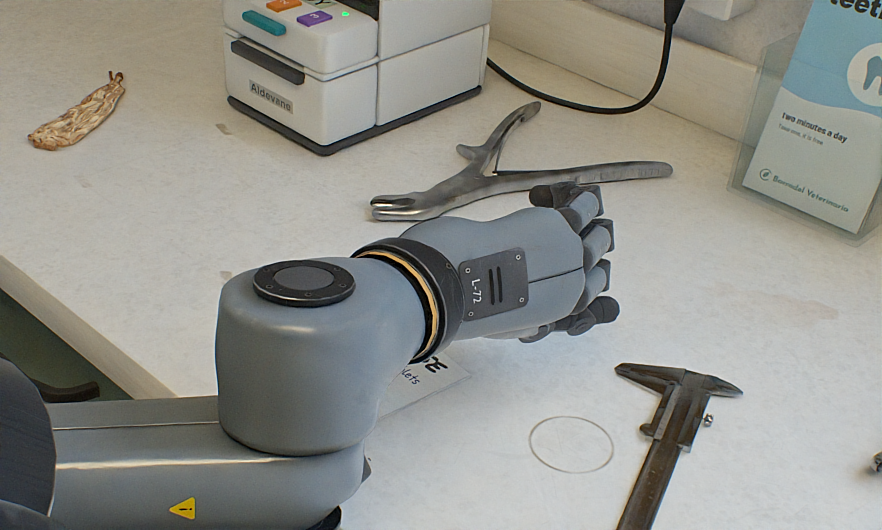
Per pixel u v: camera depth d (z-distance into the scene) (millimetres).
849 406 710
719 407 702
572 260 605
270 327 466
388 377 510
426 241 565
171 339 726
